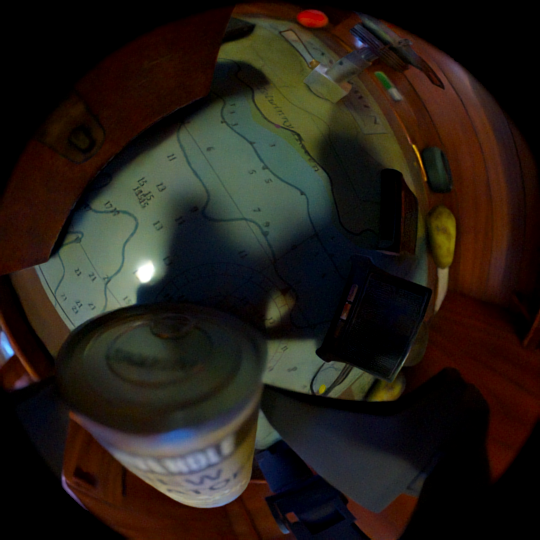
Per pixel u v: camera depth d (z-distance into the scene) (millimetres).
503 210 95
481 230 170
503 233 117
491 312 189
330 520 51
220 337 65
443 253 163
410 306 89
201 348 55
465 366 177
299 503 76
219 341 62
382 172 119
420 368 248
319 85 65
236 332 72
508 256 121
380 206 130
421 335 156
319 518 54
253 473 160
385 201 125
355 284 110
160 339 53
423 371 239
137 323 59
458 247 249
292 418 53
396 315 94
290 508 71
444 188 156
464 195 169
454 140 110
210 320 77
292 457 147
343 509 59
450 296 312
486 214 141
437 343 259
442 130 116
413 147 142
